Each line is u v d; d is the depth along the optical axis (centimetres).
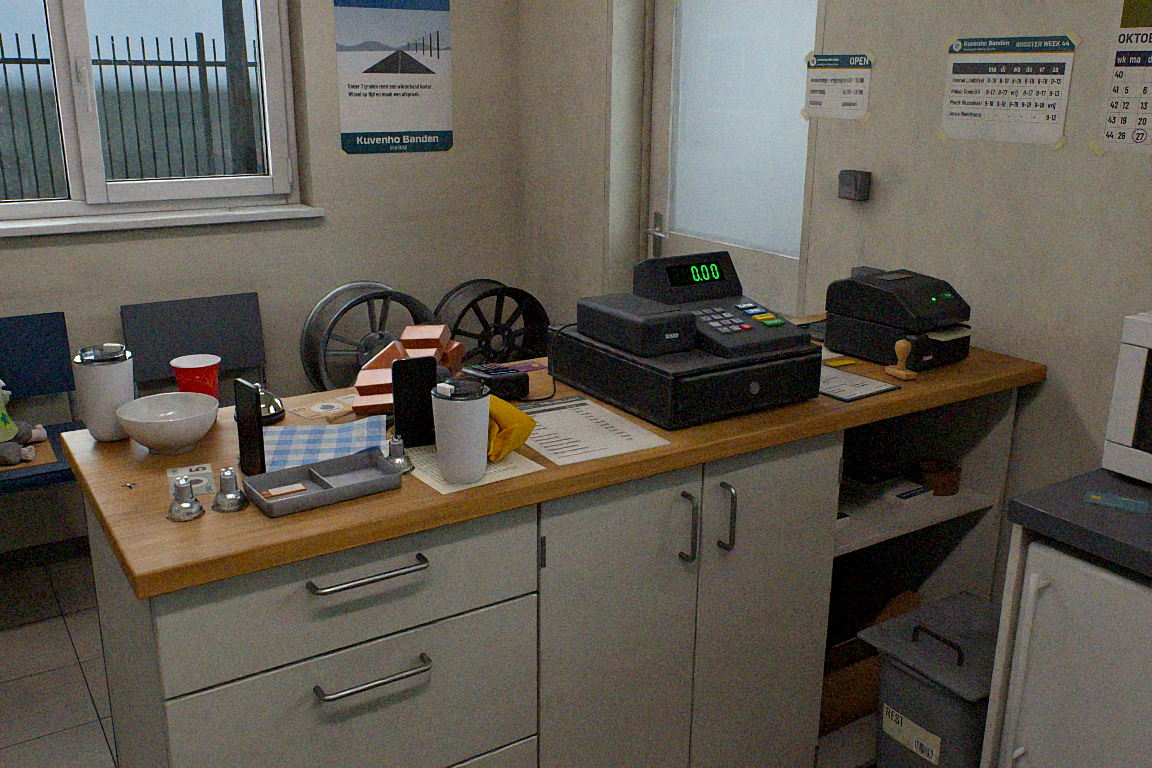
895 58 241.9
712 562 181.6
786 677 200.5
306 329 347.6
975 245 231.1
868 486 230.2
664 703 183.6
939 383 204.3
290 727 143.7
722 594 185.0
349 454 163.1
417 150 369.9
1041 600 161.6
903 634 197.3
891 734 197.0
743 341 183.0
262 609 137.2
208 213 337.2
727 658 189.8
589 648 170.7
